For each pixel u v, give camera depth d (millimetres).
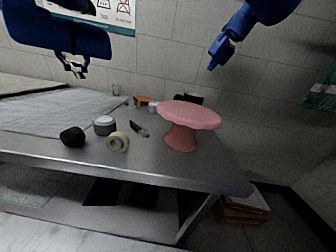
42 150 243
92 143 291
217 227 888
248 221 883
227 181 259
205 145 379
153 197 785
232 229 894
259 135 897
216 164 304
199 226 873
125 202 738
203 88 732
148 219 679
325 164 986
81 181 807
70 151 255
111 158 258
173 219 702
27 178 755
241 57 636
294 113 790
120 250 248
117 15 565
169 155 303
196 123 239
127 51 646
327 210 932
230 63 653
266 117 815
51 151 245
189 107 333
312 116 795
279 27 564
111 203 705
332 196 918
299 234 948
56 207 649
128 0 536
